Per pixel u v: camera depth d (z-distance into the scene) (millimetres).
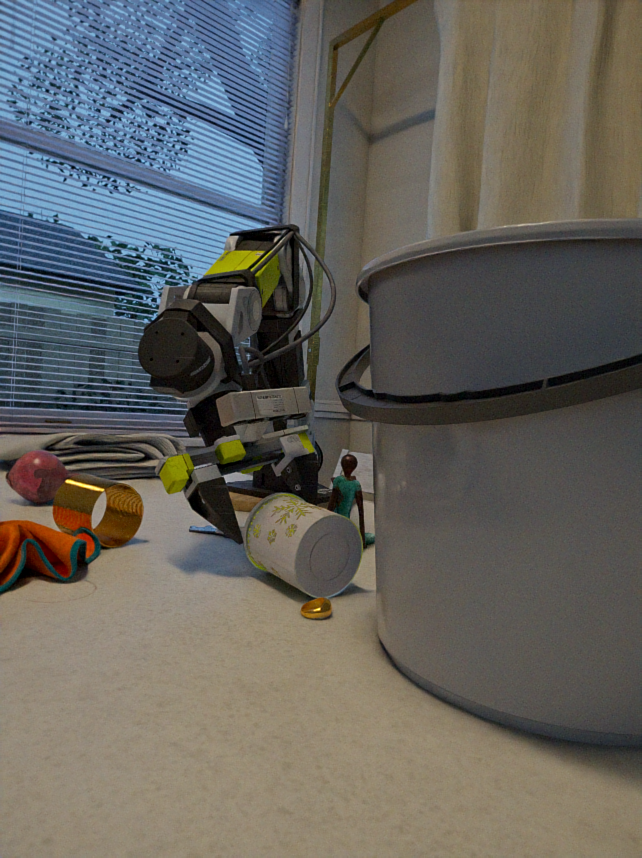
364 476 1496
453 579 299
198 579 499
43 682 303
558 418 263
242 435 538
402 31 2259
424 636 317
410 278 310
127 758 245
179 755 249
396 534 336
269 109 2067
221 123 1940
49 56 1568
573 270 254
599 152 1292
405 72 2242
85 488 579
